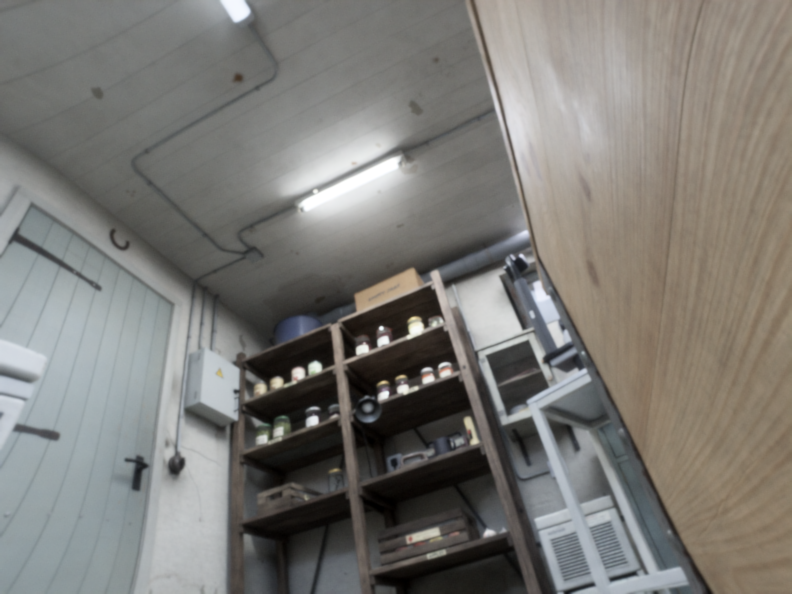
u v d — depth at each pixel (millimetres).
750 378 157
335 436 2555
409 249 3044
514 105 374
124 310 2242
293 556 2566
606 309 344
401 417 2528
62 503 1625
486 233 3066
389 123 2323
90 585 1628
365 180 2463
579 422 1736
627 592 1175
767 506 192
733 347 161
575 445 2314
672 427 284
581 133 236
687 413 243
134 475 1924
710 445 225
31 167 2048
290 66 2016
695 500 294
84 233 2151
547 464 2318
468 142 2496
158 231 2559
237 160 2322
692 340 198
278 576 2464
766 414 157
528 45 262
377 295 2831
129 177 2269
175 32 1819
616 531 1752
